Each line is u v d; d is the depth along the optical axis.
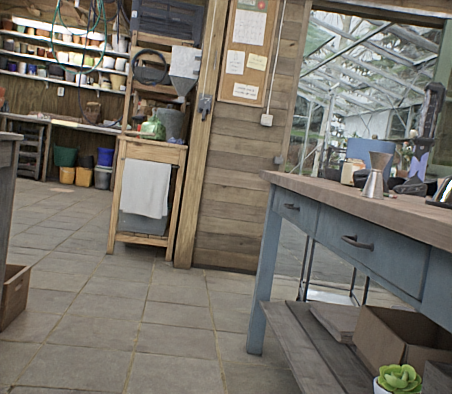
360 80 6.263
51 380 1.822
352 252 1.193
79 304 2.632
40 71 8.153
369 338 1.666
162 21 4.560
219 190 3.745
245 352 2.312
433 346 1.816
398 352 1.462
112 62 8.222
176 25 4.509
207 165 3.718
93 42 8.274
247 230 3.792
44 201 6.030
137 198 3.695
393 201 1.086
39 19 7.709
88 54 8.481
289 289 3.562
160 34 4.495
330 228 1.377
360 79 6.262
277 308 2.194
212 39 3.543
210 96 3.575
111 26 8.460
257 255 3.818
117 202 3.780
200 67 3.756
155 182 3.703
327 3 3.669
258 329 2.297
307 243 3.112
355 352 1.818
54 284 2.906
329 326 2.003
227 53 3.639
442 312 0.806
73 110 8.552
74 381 1.834
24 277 2.369
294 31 3.671
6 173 1.950
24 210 5.215
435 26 3.812
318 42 5.413
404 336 1.809
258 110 3.706
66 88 8.509
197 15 4.508
